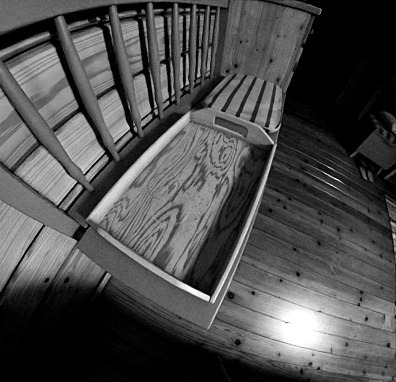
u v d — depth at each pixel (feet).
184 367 1.524
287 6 1.215
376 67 3.085
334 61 5.081
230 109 1.532
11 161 0.564
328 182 3.164
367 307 1.799
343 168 3.461
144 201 1.071
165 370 1.486
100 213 0.949
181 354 1.619
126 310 1.870
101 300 1.898
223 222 1.023
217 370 1.248
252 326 1.828
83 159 1.053
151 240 0.944
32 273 0.863
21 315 0.773
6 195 0.486
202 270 0.872
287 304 1.968
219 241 0.961
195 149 1.328
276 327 1.805
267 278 2.175
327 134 4.170
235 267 0.907
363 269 2.166
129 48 0.895
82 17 0.497
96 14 0.544
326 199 2.927
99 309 1.828
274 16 1.397
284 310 1.925
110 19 0.561
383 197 3.077
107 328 1.707
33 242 0.857
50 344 1.138
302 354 1.557
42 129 0.568
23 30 0.323
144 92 1.309
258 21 1.545
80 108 0.881
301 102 5.111
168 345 1.674
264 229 2.568
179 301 0.800
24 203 0.589
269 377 1.422
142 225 0.987
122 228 0.969
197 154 1.300
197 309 0.782
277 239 2.485
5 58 0.335
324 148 3.778
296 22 1.335
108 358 1.486
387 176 3.210
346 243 2.443
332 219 2.696
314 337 1.673
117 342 1.625
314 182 3.132
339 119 4.889
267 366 1.513
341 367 1.348
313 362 1.468
